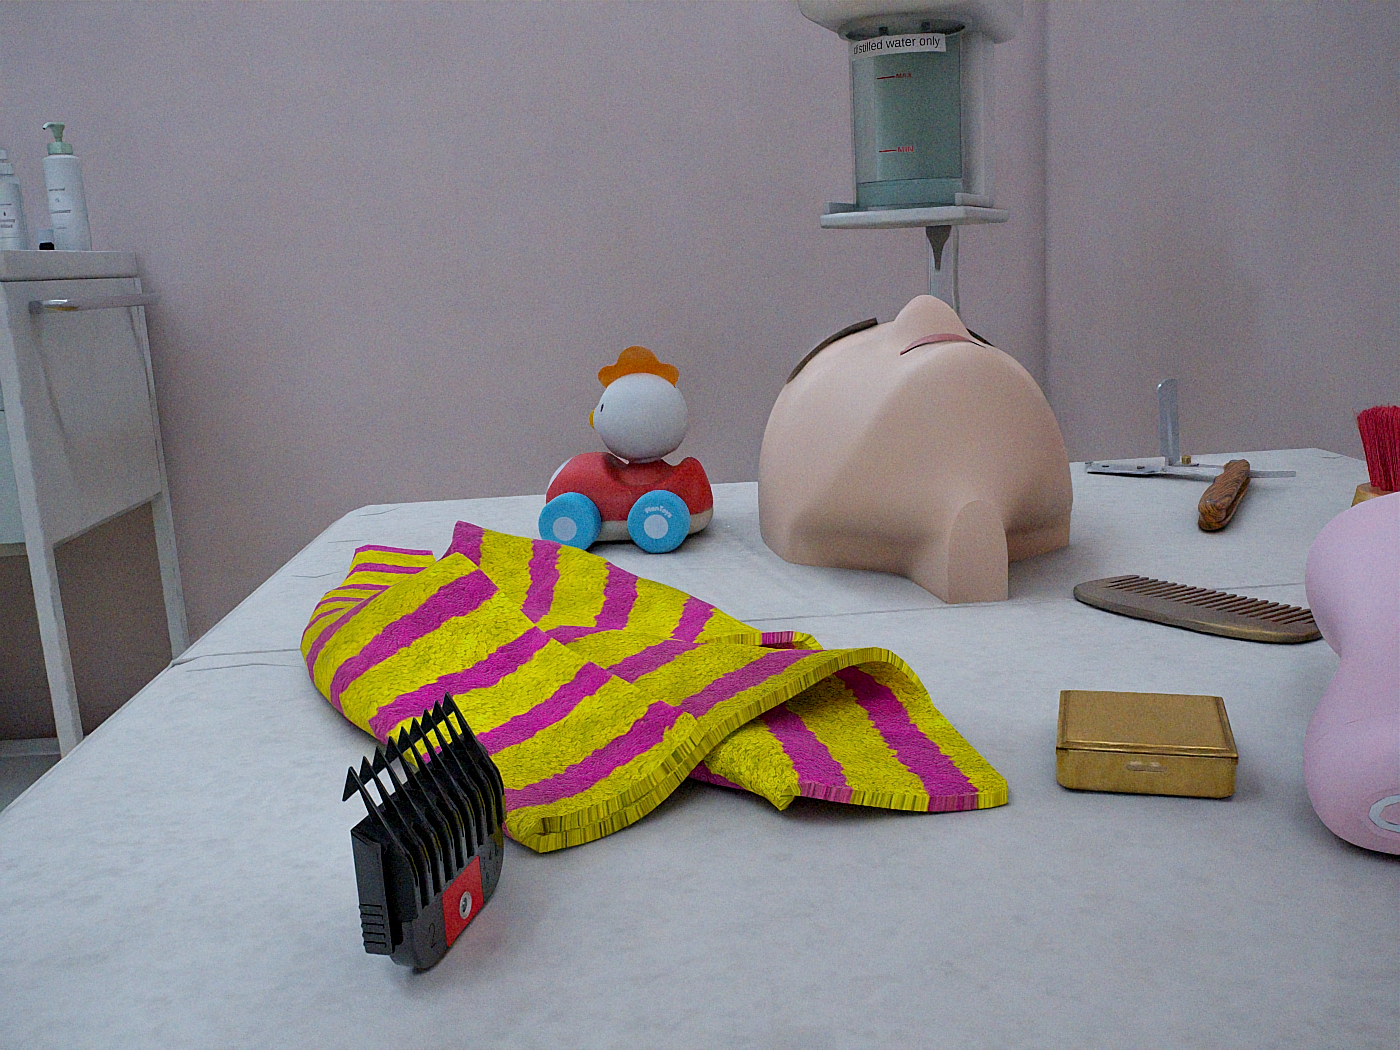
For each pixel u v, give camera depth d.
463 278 1.832
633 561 0.615
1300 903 0.270
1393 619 0.317
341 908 0.291
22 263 1.429
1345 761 0.281
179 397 1.845
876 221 1.048
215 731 0.411
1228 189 1.276
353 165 1.793
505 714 0.371
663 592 0.490
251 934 0.281
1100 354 1.667
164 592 1.843
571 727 0.357
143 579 1.895
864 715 0.378
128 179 1.781
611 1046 0.234
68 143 1.670
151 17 1.740
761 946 0.266
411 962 0.257
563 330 1.854
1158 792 0.324
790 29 1.786
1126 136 1.530
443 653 0.402
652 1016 0.243
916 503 0.517
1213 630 0.452
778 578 0.568
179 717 0.426
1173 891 0.278
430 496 1.892
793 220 1.839
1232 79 1.250
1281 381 1.194
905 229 1.850
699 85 1.795
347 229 1.810
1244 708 0.383
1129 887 0.281
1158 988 0.242
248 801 0.354
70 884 0.309
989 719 0.386
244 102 1.769
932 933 0.267
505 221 1.819
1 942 0.282
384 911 0.251
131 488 1.706
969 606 0.507
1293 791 0.324
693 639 0.432
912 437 0.513
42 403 1.463
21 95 1.751
